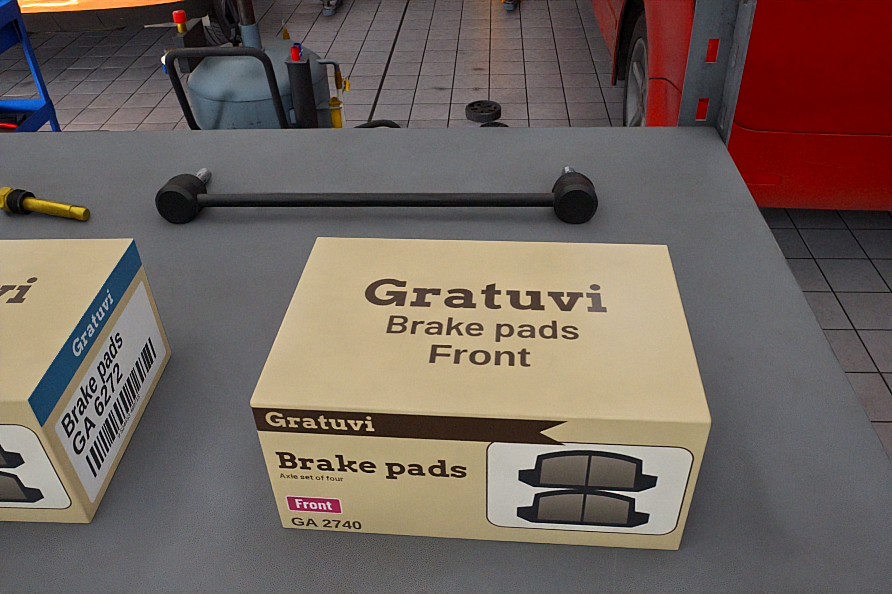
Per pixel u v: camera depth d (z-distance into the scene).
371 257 0.360
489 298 0.331
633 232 0.512
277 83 2.047
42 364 0.306
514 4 4.967
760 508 0.331
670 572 0.308
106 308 0.352
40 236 0.535
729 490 0.340
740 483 0.343
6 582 0.314
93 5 3.968
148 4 4.005
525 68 4.238
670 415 0.272
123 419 0.369
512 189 0.564
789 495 0.336
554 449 0.285
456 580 0.309
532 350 0.303
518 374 0.292
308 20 5.078
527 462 0.291
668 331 0.309
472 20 4.954
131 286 0.378
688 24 2.149
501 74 4.180
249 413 0.389
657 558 0.314
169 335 0.441
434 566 0.315
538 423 0.278
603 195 0.553
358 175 0.590
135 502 0.346
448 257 0.357
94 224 0.545
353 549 0.322
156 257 0.508
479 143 0.628
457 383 0.289
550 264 0.350
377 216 0.540
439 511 0.314
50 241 0.381
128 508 0.343
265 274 0.487
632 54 3.077
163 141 0.653
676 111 2.329
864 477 0.343
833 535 0.319
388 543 0.324
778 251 0.489
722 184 0.560
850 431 0.365
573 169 0.570
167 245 0.519
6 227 0.546
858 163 2.240
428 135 0.643
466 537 0.323
